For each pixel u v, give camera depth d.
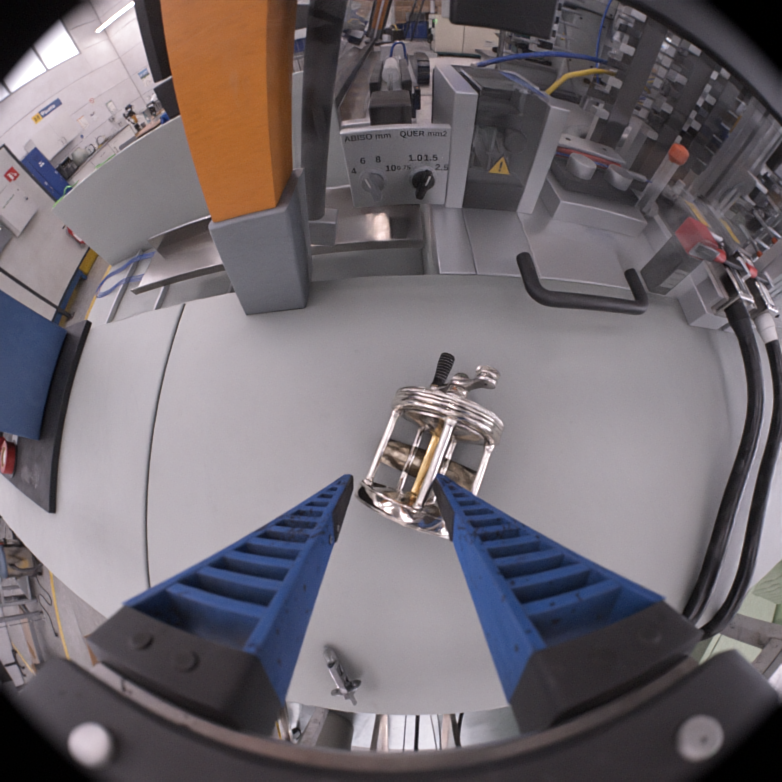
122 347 0.237
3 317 0.125
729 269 0.146
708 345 0.200
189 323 0.236
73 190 0.278
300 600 0.051
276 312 0.231
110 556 0.162
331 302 0.230
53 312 1.493
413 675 0.135
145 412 0.208
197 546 0.170
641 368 0.197
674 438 0.175
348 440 0.193
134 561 0.162
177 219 0.486
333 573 0.164
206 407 0.206
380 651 0.143
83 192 0.299
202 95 0.059
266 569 0.056
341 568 0.165
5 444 0.172
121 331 0.245
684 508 0.154
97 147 2.122
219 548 0.170
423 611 0.153
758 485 0.126
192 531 0.174
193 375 0.217
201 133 0.076
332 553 0.169
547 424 0.188
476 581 0.062
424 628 0.148
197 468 0.190
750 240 0.185
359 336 0.218
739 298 0.139
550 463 0.179
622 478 0.170
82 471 0.191
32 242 1.032
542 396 0.195
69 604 0.843
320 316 0.226
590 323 0.213
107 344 0.242
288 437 0.195
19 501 0.174
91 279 1.881
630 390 0.191
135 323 0.246
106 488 0.185
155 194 0.398
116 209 0.389
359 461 0.188
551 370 0.201
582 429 0.185
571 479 0.174
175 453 0.195
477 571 0.062
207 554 0.168
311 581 0.061
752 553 0.099
